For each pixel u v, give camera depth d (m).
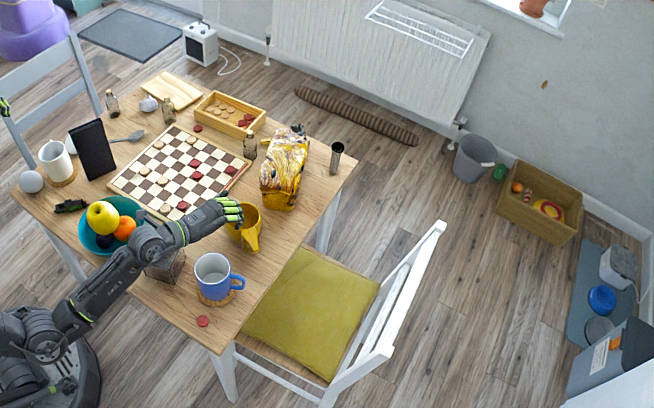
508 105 2.210
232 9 2.707
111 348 1.567
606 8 1.593
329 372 1.171
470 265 2.016
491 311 1.876
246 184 1.207
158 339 1.623
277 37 2.522
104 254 0.950
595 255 2.140
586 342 1.812
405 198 2.220
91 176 1.135
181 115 1.345
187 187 1.162
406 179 2.301
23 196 1.084
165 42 2.820
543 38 1.859
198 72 2.653
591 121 1.996
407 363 1.691
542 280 2.008
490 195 2.310
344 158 1.312
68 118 2.290
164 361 1.573
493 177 2.345
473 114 2.368
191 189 1.160
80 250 1.013
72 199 1.102
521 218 2.153
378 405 1.573
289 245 1.105
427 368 1.685
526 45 1.931
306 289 1.293
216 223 0.906
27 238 1.796
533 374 1.702
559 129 2.132
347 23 2.222
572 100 1.984
